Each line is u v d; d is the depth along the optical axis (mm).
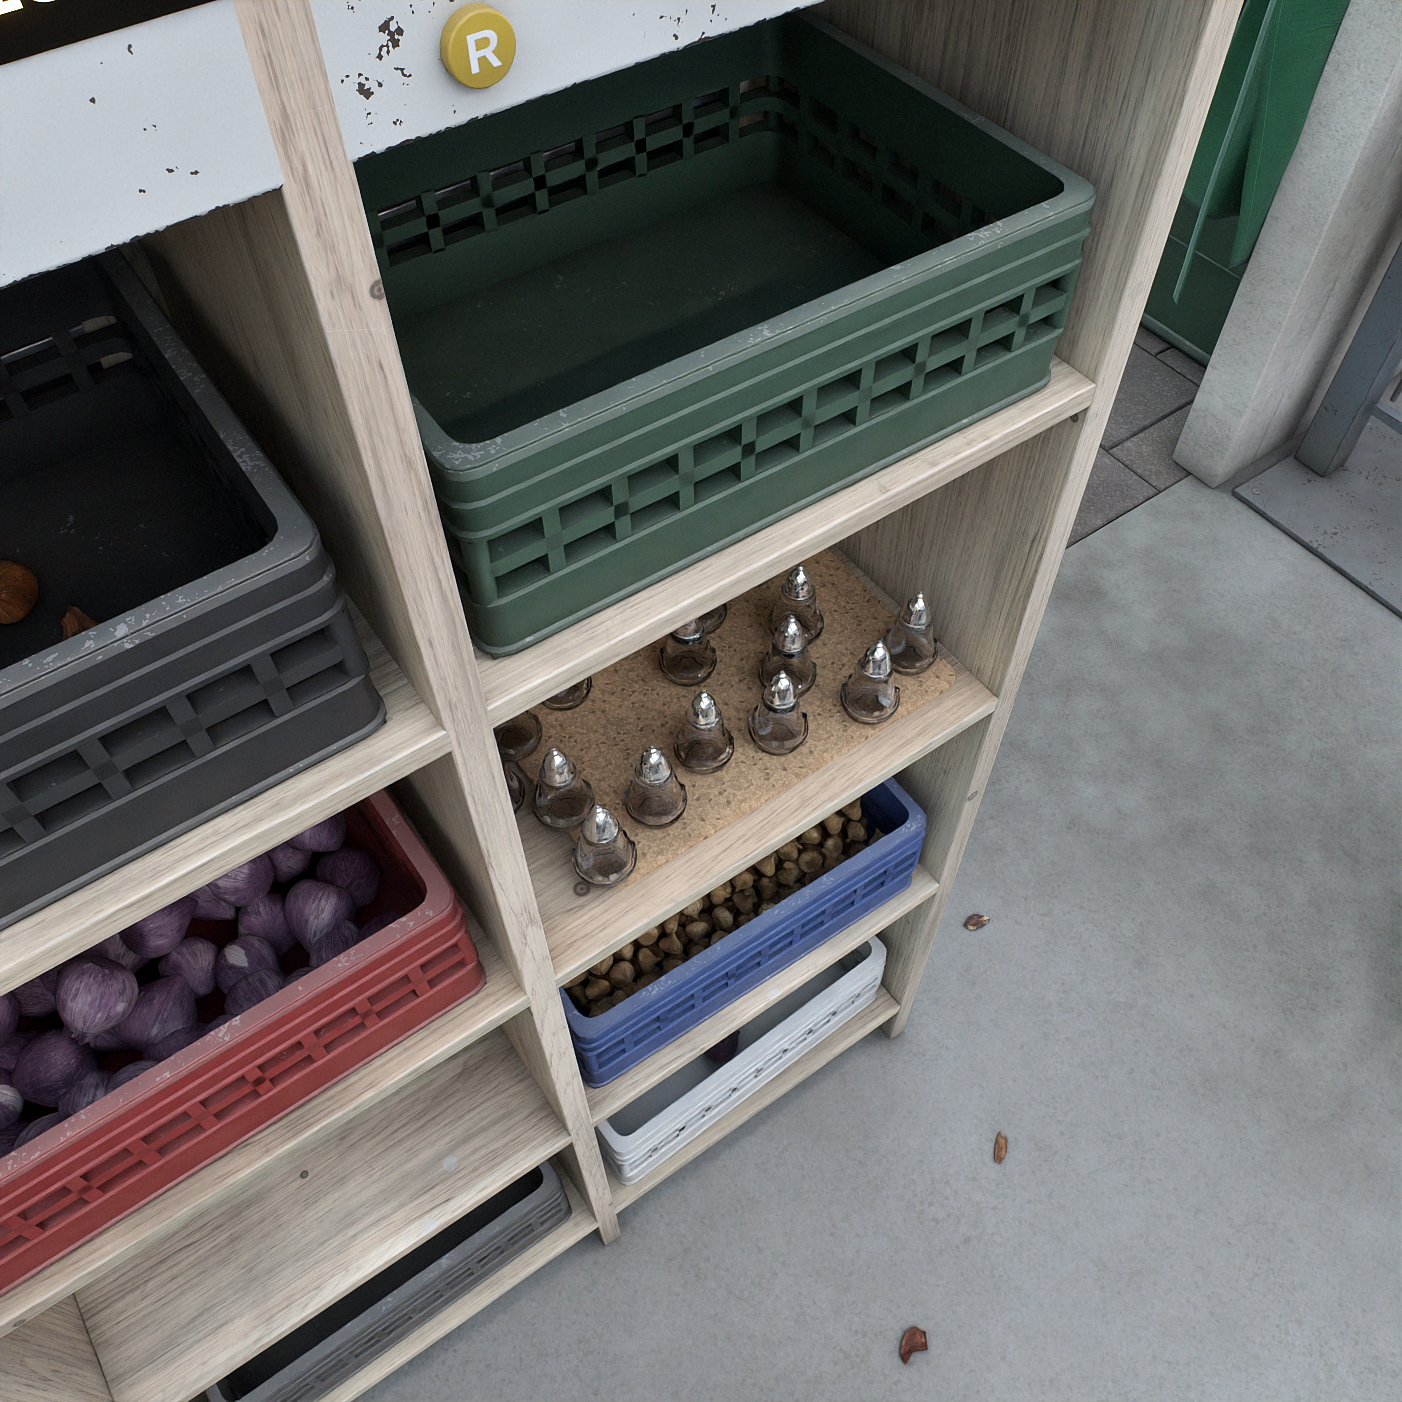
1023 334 702
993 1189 1532
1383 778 1891
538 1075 1104
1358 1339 1420
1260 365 2058
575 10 387
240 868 838
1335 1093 1597
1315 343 2115
